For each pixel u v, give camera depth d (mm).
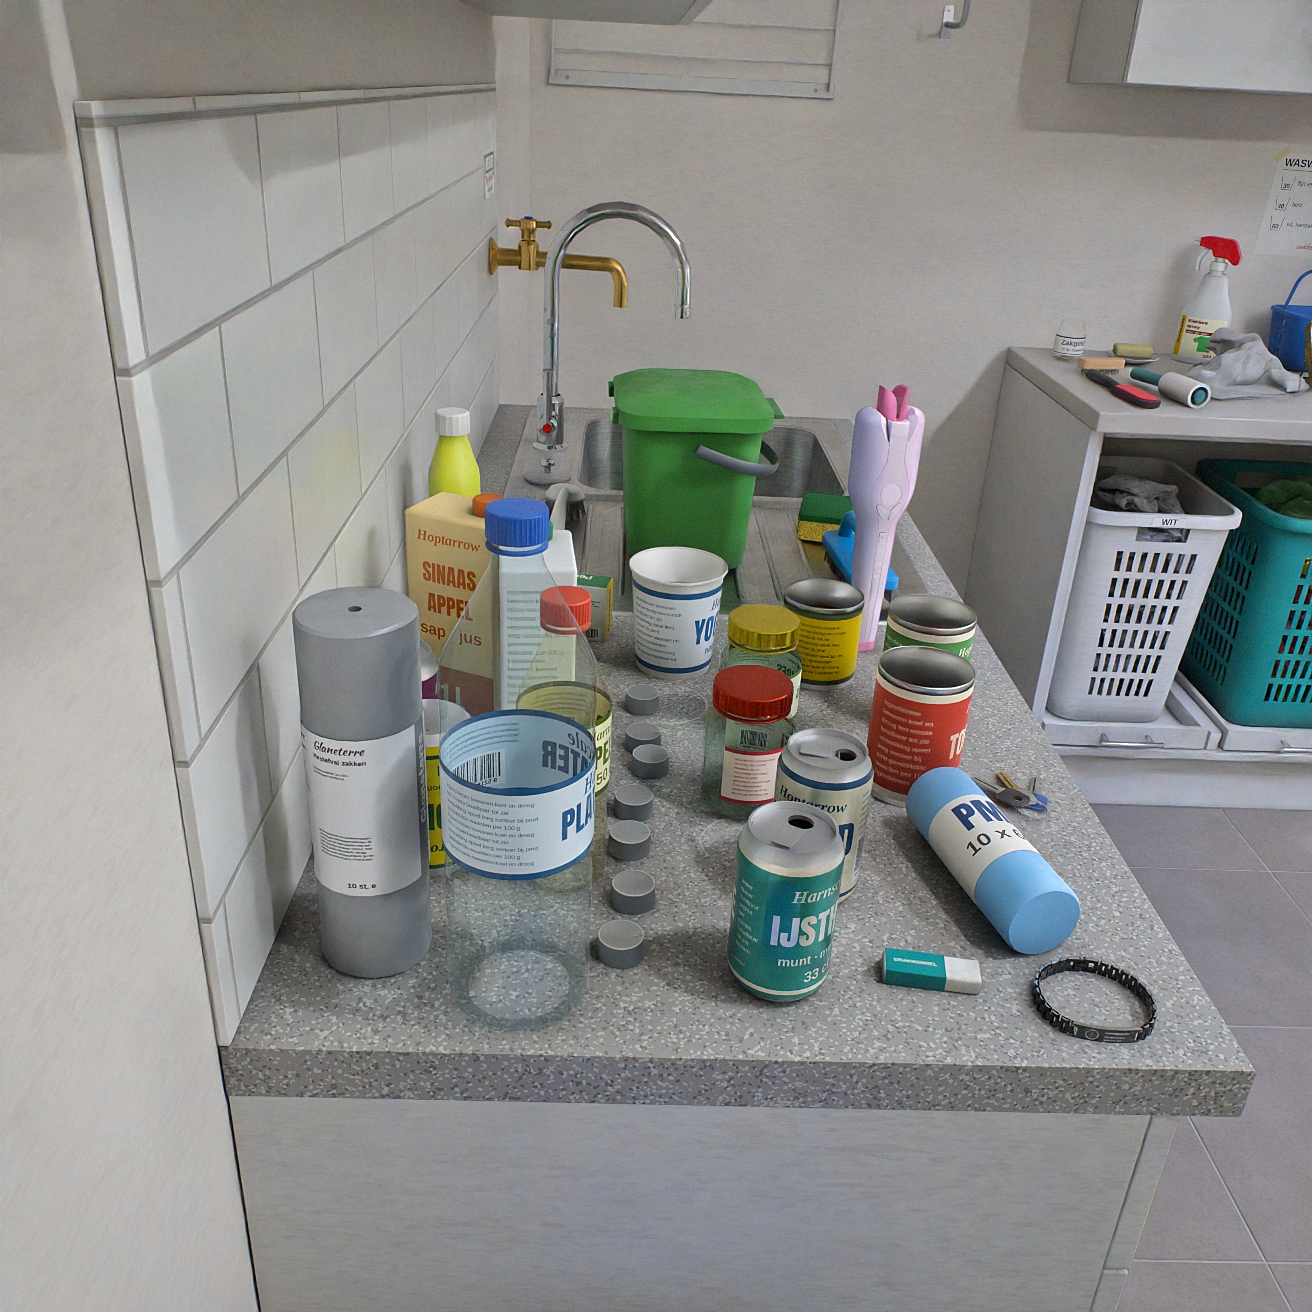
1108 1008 750
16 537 437
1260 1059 1969
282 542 754
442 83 1361
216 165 610
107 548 515
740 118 2503
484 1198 745
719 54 2450
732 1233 763
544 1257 770
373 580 1038
